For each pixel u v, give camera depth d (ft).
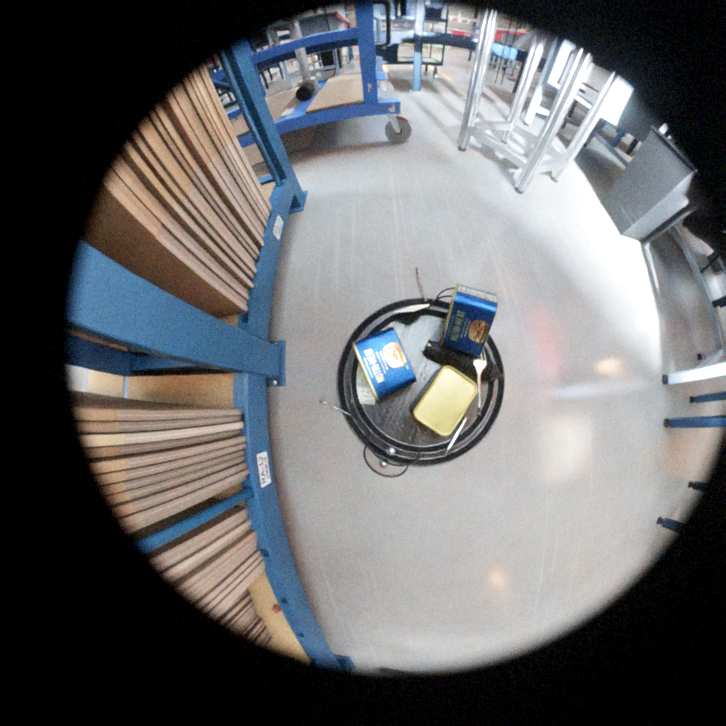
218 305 1.096
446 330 1.325
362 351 1.275
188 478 0.553
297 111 1.906
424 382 1.523
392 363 1.271
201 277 0.818
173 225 0.578
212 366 0.885
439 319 1.650
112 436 0.260
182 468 0.535
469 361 1.418
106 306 0.283
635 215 1.750
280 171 1.557
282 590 0.720
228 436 0.914
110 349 0.883
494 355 1.637
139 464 0.329
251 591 0.674
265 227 1.440
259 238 1.329
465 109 1.818
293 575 0.882
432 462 1.405
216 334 0.894
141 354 1.281
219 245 0.939
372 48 1.053
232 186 0.949
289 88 2.376
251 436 1.058
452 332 1.317
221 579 0.439
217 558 0.492
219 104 0.557
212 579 0.388
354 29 0.789
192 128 0.463
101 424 0.233
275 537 0.923
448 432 1.169
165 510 0.357
